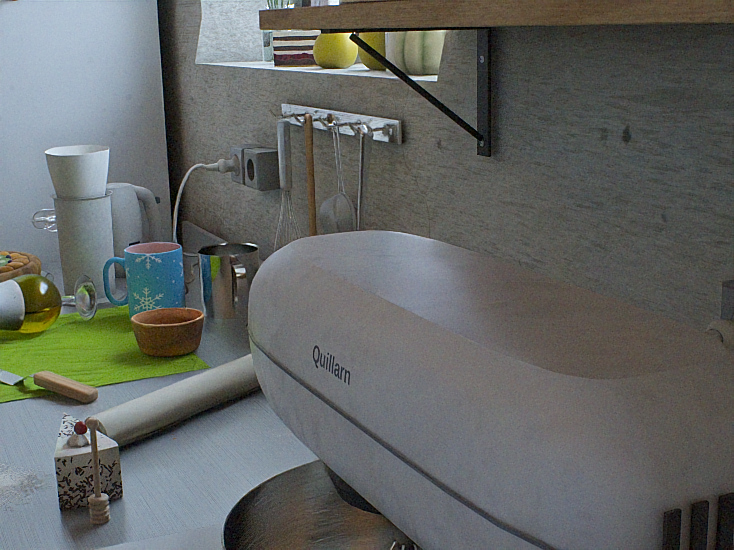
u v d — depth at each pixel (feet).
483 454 1.263
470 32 4.028
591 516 1.144
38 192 7.337
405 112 4.569
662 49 3.095
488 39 3.835
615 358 1.293
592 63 3.388
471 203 4.174
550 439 1.186
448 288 1.653
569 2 2.165
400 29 3.668
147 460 3.942
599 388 1.208
